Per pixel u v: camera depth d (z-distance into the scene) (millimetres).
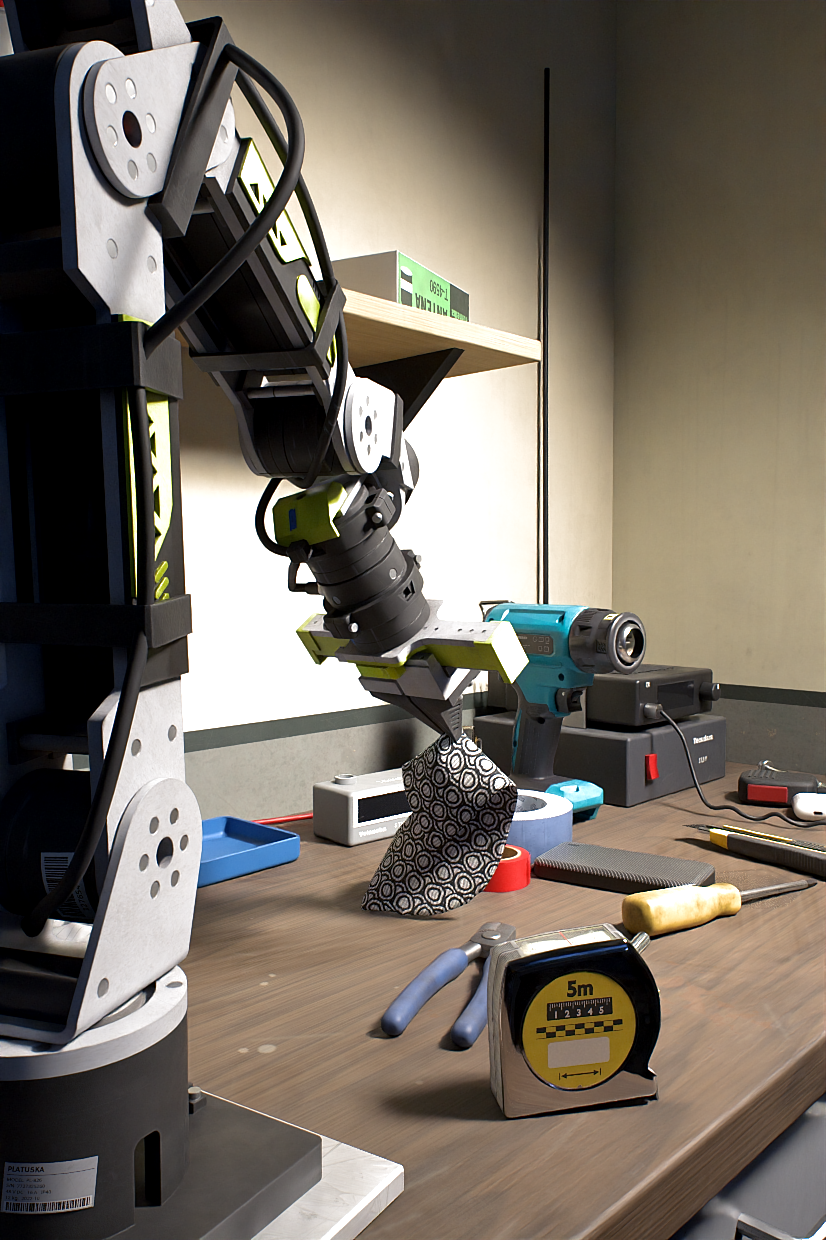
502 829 712
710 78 1328
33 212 356
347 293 808
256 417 570
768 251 1282
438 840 714
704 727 1174
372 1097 480
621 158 1426
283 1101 476
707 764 1182
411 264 923
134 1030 343
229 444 972
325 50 1042
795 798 1029
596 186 1401
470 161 1210
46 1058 327
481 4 1215
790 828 978
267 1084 492
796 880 815
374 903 734
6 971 343
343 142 1064
